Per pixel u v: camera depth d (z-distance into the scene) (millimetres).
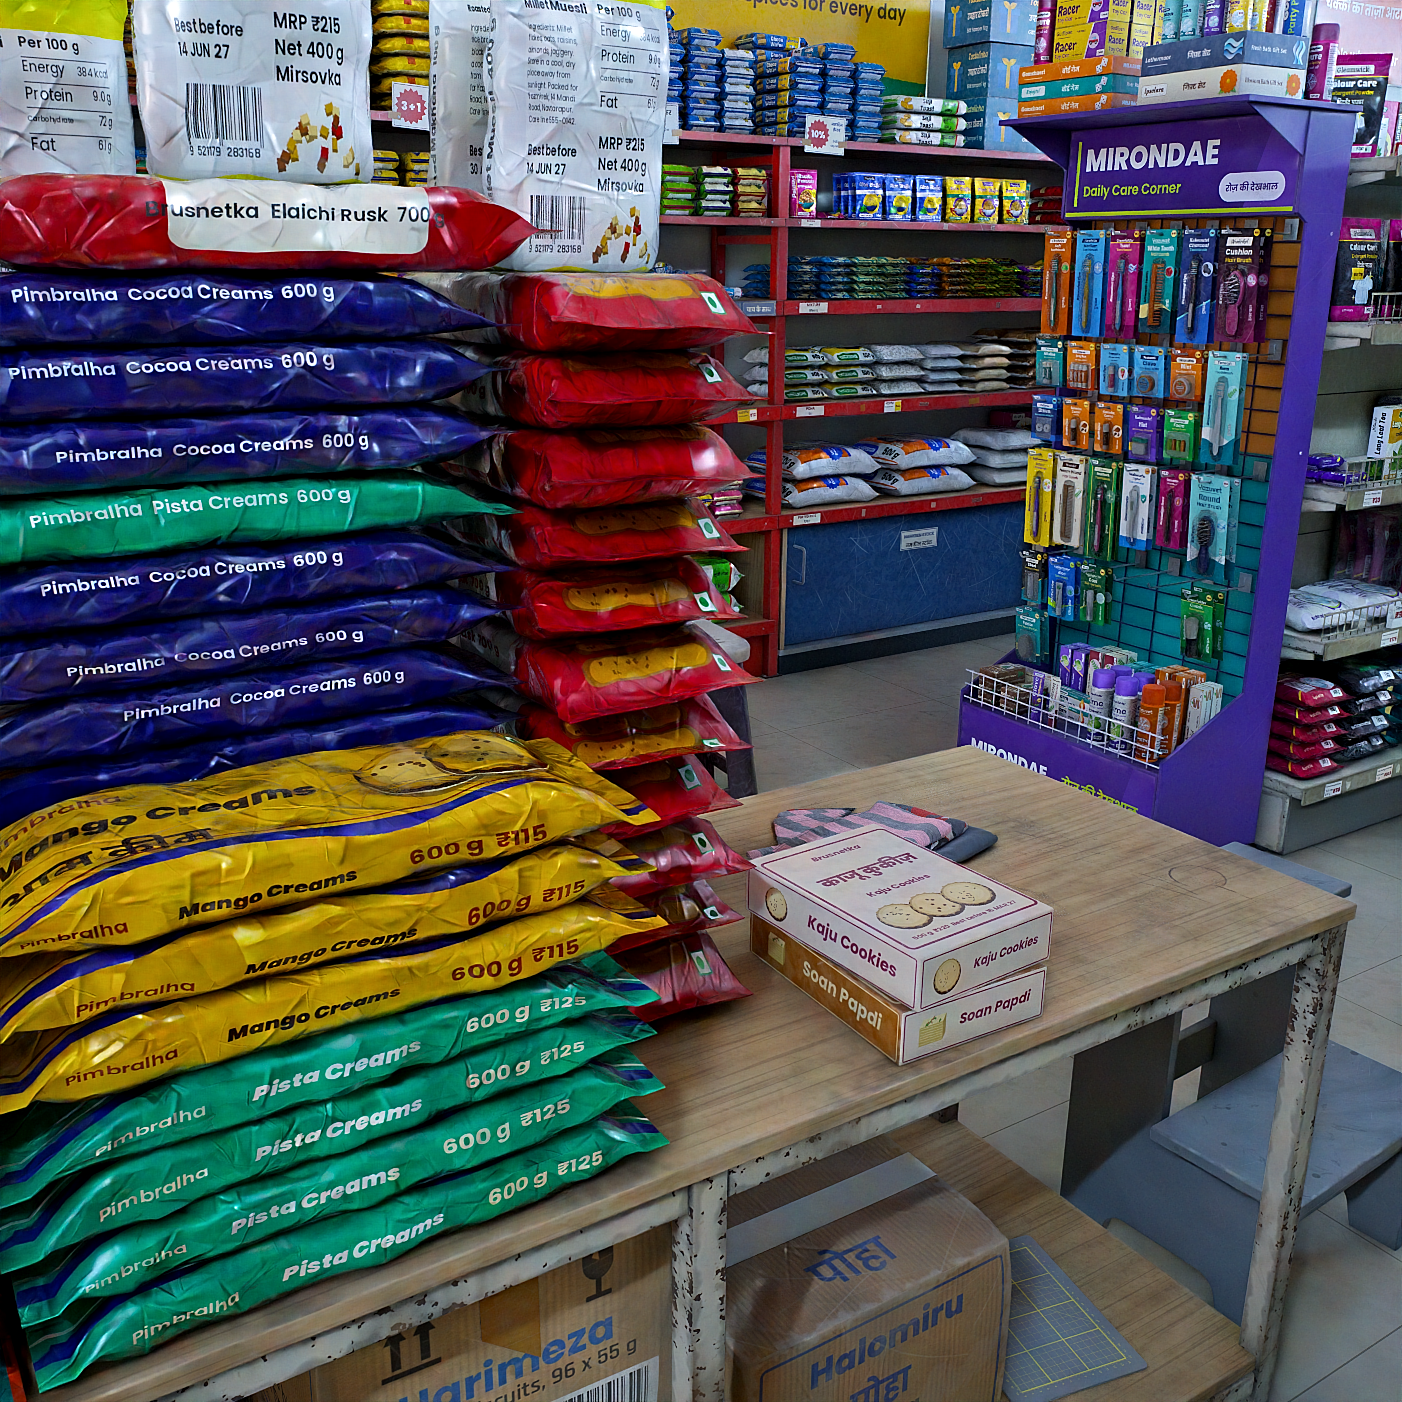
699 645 1143
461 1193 926
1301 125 2728
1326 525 3592
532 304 1002
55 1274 809
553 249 1102
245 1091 818
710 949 1233
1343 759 3366
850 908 1191
